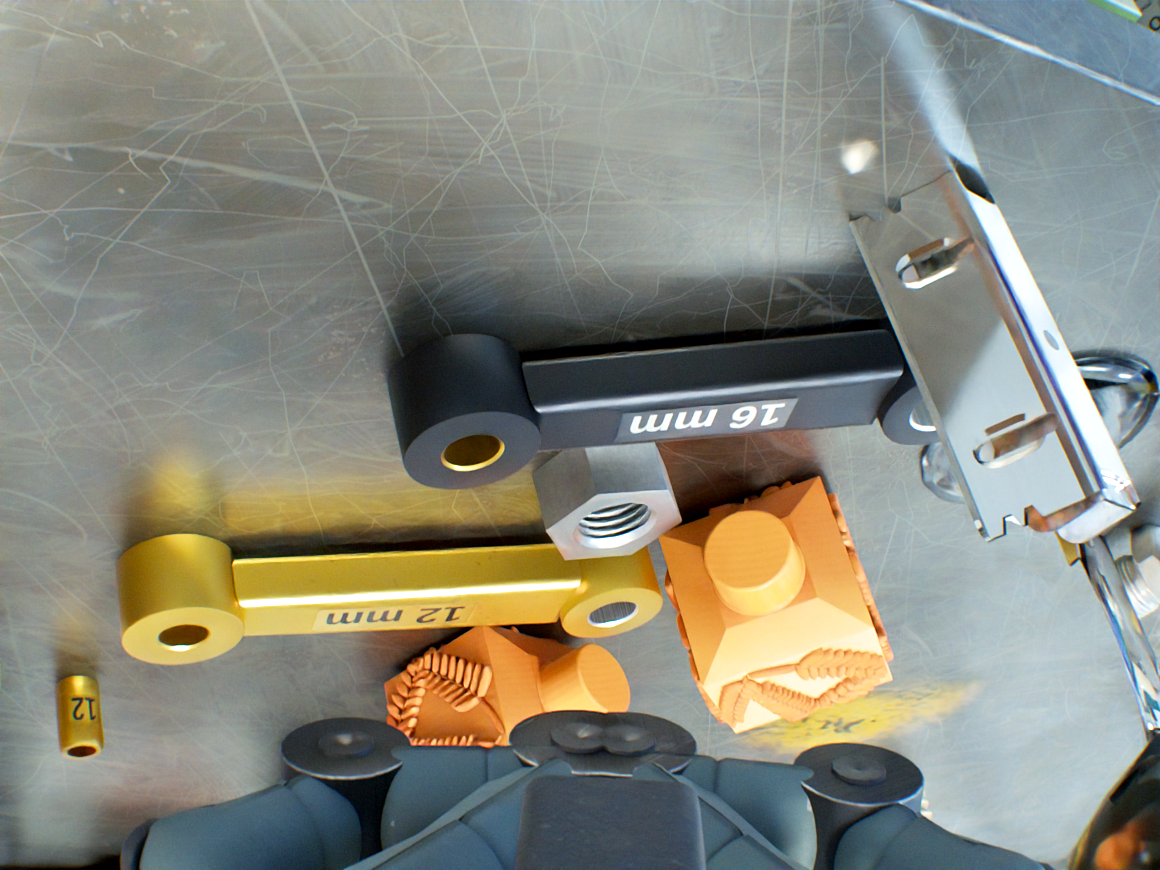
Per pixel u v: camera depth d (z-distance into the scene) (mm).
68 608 366
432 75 247
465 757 178
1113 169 311
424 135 258
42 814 473
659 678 489
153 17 223
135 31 224
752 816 175
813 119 277
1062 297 349
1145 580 467
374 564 366
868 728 579
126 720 427
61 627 373
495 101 255
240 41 231
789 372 323
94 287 271
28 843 492
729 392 320
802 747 583
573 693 406
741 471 384
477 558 375
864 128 282
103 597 365
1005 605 506
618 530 368
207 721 439
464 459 316
